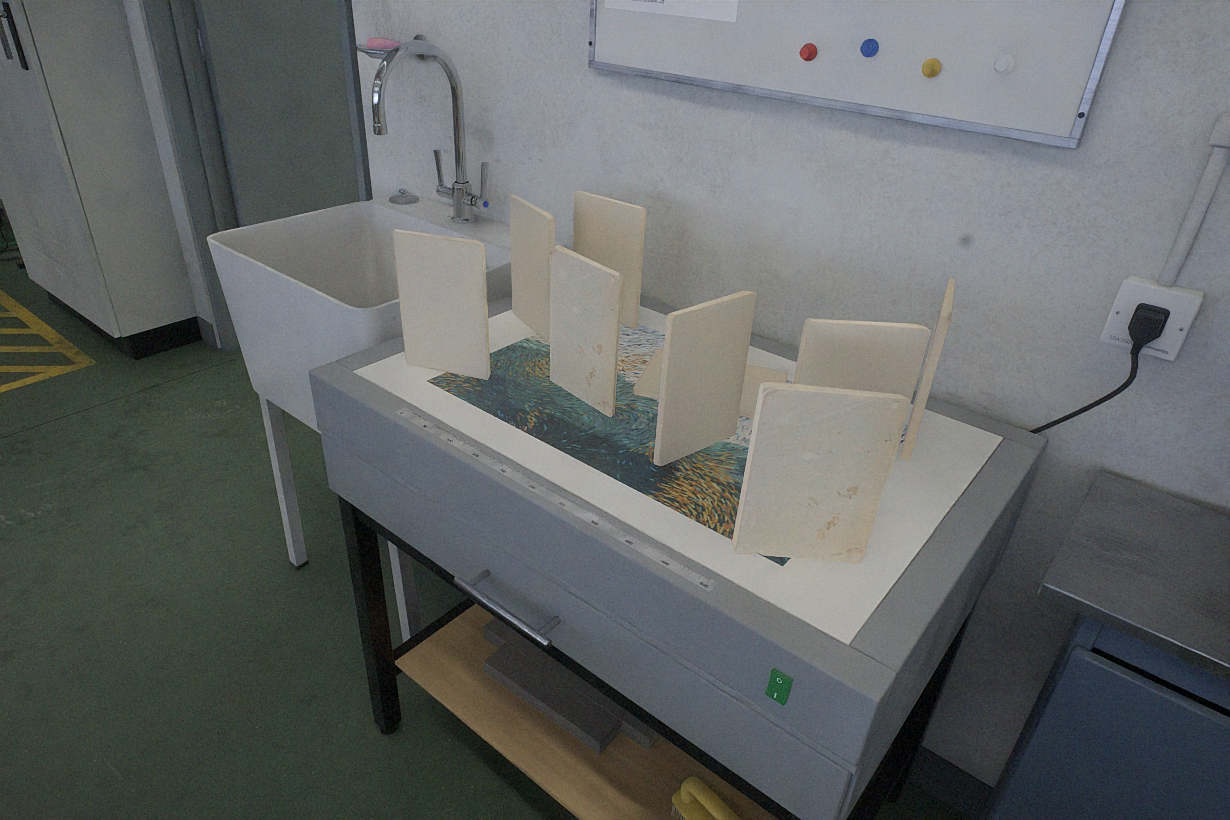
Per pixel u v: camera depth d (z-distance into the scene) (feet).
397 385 3.769
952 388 3.955
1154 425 3.436
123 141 8.464
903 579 2.763
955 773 4.825
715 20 3.983
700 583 2.693
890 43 3.501
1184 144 3.014
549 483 3.149
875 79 3.597
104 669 5.522
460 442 3.369
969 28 3.285
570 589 3.103
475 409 3.613
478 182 5.622
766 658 2.536
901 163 3.709
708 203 4.466
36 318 10.220
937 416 3.767
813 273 4.210
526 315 4.394
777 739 2.647
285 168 9.274
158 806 4.690
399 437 3.522
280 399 5.316
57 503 7.049
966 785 4.805
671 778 4.328
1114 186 3.207
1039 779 3.174
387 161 6.203
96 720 5.170
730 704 2.737
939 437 3.601
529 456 3.306
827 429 2.543
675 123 4.410
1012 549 4.068
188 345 9.790
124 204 8.690
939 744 4.842
